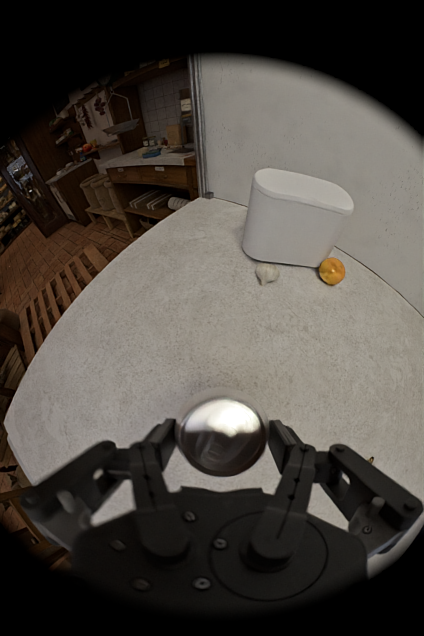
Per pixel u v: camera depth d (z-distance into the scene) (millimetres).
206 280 441
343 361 358
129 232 1549
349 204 262
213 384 349
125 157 732
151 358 370
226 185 537
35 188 1398
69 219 1935
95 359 370
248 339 382
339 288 433
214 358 368
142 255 486
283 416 322
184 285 437
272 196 274
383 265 420
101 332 395
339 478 58
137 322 402
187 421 102
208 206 584
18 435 278
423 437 253
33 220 1460
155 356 372
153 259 477
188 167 621
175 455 297
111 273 466
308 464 59
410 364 342
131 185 1092
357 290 433
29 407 315
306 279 442
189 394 342
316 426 310
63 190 1202
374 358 356
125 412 328
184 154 597
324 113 148
